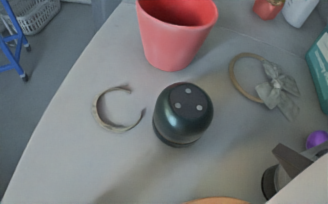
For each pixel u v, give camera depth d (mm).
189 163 217
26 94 1211
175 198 194
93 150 211
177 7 275
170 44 223
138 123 237
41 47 1461
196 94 191
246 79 299
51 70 1346
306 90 308
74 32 1593
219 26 368
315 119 275
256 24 397
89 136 219
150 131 233
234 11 412
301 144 246
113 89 254
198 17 267
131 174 203
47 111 228
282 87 282
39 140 207
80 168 198
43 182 182
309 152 150
